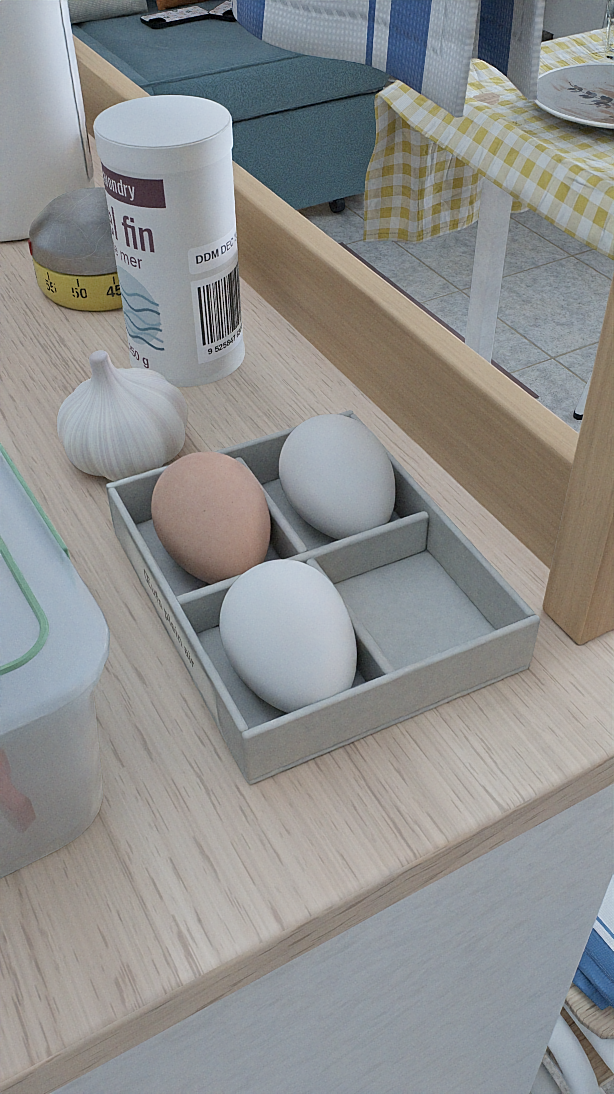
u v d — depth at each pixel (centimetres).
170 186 41.8
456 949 40.1
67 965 28.0
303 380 48.7
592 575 33.9
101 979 27.7
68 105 56.4
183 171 41.5
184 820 31.3
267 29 28.1
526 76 24.2
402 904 34.7
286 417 46.6
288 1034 36.7
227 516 35.8
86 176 59.6
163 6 258.0
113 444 41.3
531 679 35.1
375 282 42.4
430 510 38.1
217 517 35.8
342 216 267.2
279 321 52.7
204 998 28.6
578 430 197.7
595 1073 69.8
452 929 38.5
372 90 250.2
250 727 33.5
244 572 36.2
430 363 39.1
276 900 29.3
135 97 58.6
